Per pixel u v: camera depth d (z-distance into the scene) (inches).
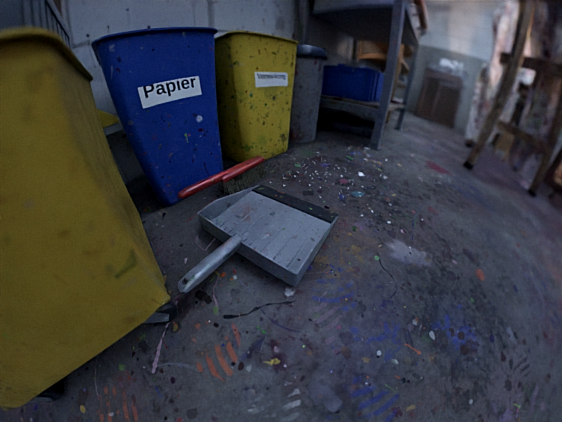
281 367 7.10
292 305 9.89
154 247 12.83
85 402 3.15
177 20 14.28
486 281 9.26
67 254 2.72
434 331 7.55
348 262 12.23
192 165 16.92
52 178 2.13
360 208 16.99
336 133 37.27
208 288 10.54
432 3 48.75
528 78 19.01
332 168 23.44
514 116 32.91
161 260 11.91
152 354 6.75
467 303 8.36
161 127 12.55
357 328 8.56
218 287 10.65
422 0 15.21
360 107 28.43
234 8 18.00
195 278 8.75
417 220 15.52
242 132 20.37
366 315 9.11
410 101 97.12
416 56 31.49
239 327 8.73
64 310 2.77
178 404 5.01
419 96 85.13
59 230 2.45
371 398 5.47
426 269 11.16
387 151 30.28
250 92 17.38
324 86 33.01
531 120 17.18
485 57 46.99
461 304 8.44
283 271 10.30
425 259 11.87
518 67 11.64
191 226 14.93
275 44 15.69
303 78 23.49
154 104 10.96
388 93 23.64
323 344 8.01
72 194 2.75
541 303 5.67
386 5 15.86
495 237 12.82
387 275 11.16
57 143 2.13
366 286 10.65
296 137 30.55
